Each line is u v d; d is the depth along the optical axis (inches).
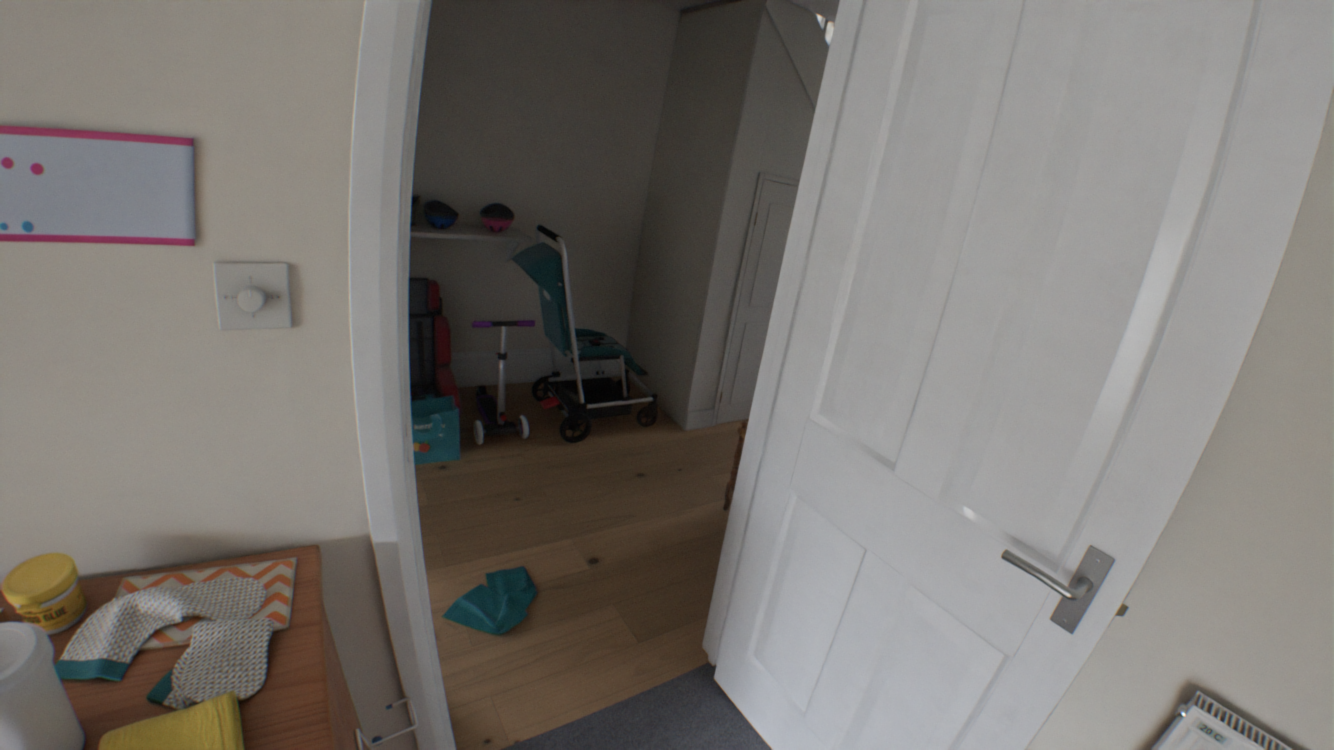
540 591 66.28
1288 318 27.26
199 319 19.56
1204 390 23.69
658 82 119.03
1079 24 26.83
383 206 23.23
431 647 33.81
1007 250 31.54
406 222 25.94
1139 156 25.44
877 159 38.86
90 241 15.49
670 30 115.61
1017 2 29.78
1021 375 31.43
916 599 38.02
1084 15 26.62
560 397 113.66
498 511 79.17
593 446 104.79
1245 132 21.36
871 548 40.70
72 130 13.70
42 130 12.90
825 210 42.67
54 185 13.87
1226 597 29.89
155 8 14.44
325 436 25.27
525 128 104.26
